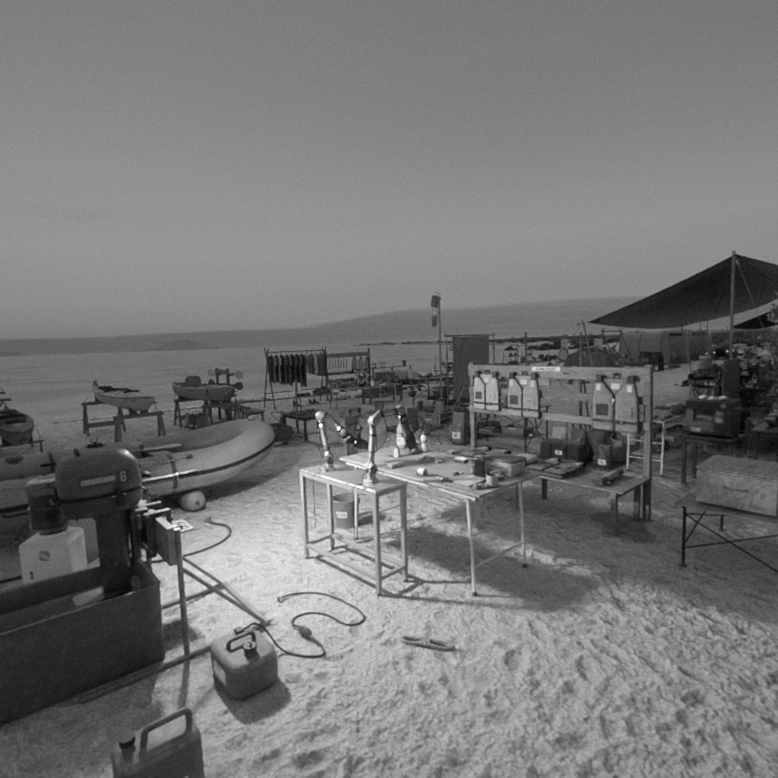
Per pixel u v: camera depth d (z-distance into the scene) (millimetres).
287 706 2392
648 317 11314
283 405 14686
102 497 2633
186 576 3811
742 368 11348
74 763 2073
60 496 2569
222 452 5434
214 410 14032
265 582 3680
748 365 11811
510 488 5807
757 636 2796
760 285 10179
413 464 4074
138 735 1777
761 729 2129
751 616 2998
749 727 2144
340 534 4573
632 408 4562
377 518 3378
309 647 2864
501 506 5192
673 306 10648
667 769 1955
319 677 2599
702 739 2094
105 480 2640
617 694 2391
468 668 2632
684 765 1969
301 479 4008
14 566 4060
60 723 2305
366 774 1992
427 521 4832
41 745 2173
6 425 7400
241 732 2233
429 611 3211
